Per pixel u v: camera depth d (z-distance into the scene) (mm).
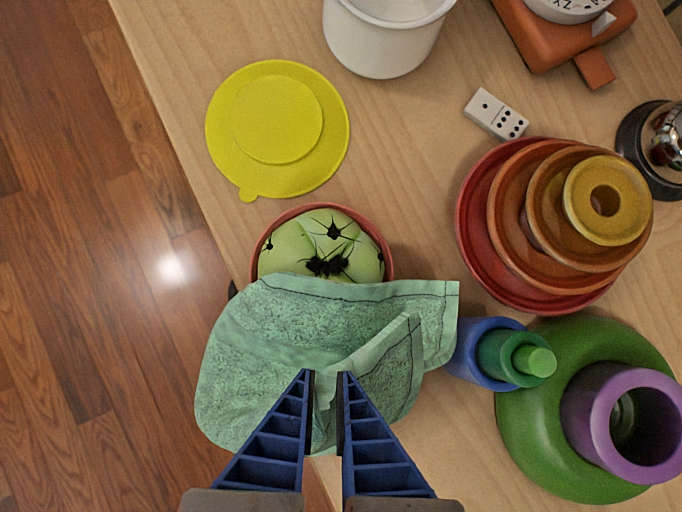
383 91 340
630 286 339
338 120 328
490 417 320
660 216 346
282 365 260
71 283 943
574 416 276
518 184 285
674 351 336
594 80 337
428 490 114
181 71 330
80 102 984
